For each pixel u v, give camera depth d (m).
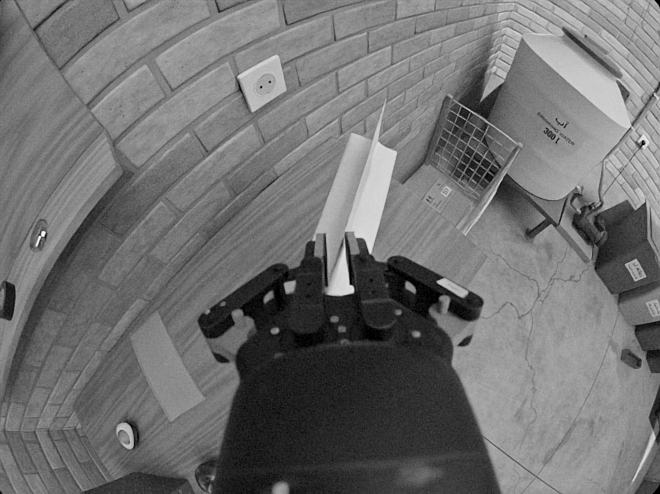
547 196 1.118
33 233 0.171
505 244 1.394
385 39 0.510
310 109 0.539
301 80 0.454
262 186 0.613
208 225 0.554
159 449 0.392
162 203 0.412
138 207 0.369
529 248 1.367
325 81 0.502
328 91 0.534
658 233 0.635
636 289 0.910
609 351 0.990
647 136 0.561
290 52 0.381
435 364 0.055
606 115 0.503
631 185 0.889
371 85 0.626
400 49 0.580
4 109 0.073
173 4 0.181
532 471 0.805
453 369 0.059
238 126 0.431
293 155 0.616
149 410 0.431
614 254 1.024
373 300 0.102
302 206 0.590
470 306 0.099
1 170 0.106
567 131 0.721
